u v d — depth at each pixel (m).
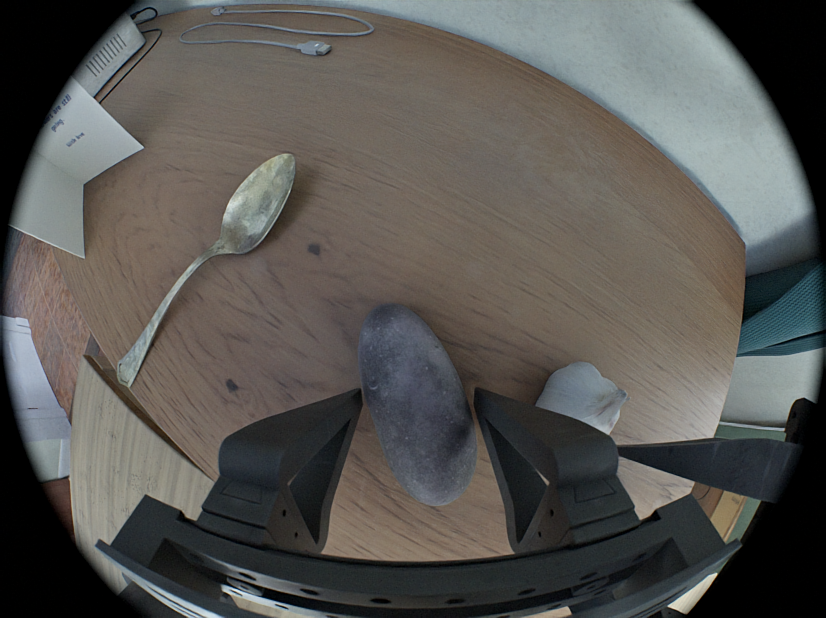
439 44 0.216
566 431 0.075
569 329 0.172
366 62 0.208
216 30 0.230
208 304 0.168
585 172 0.193
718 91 0.116
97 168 0.178
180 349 0.162
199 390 0.158
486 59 0.214
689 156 0.195
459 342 0.169
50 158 0.122
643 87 0.173
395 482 0.154
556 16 0.161
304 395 0.161
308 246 0.176
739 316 0.179
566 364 0.168
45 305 0.916
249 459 0.063
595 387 0.128
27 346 0.790
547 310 0.174
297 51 0.212
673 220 0.191
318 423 0.089
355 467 0.155
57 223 0.136
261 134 0.192
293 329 0.167
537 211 0.185
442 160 0.189
